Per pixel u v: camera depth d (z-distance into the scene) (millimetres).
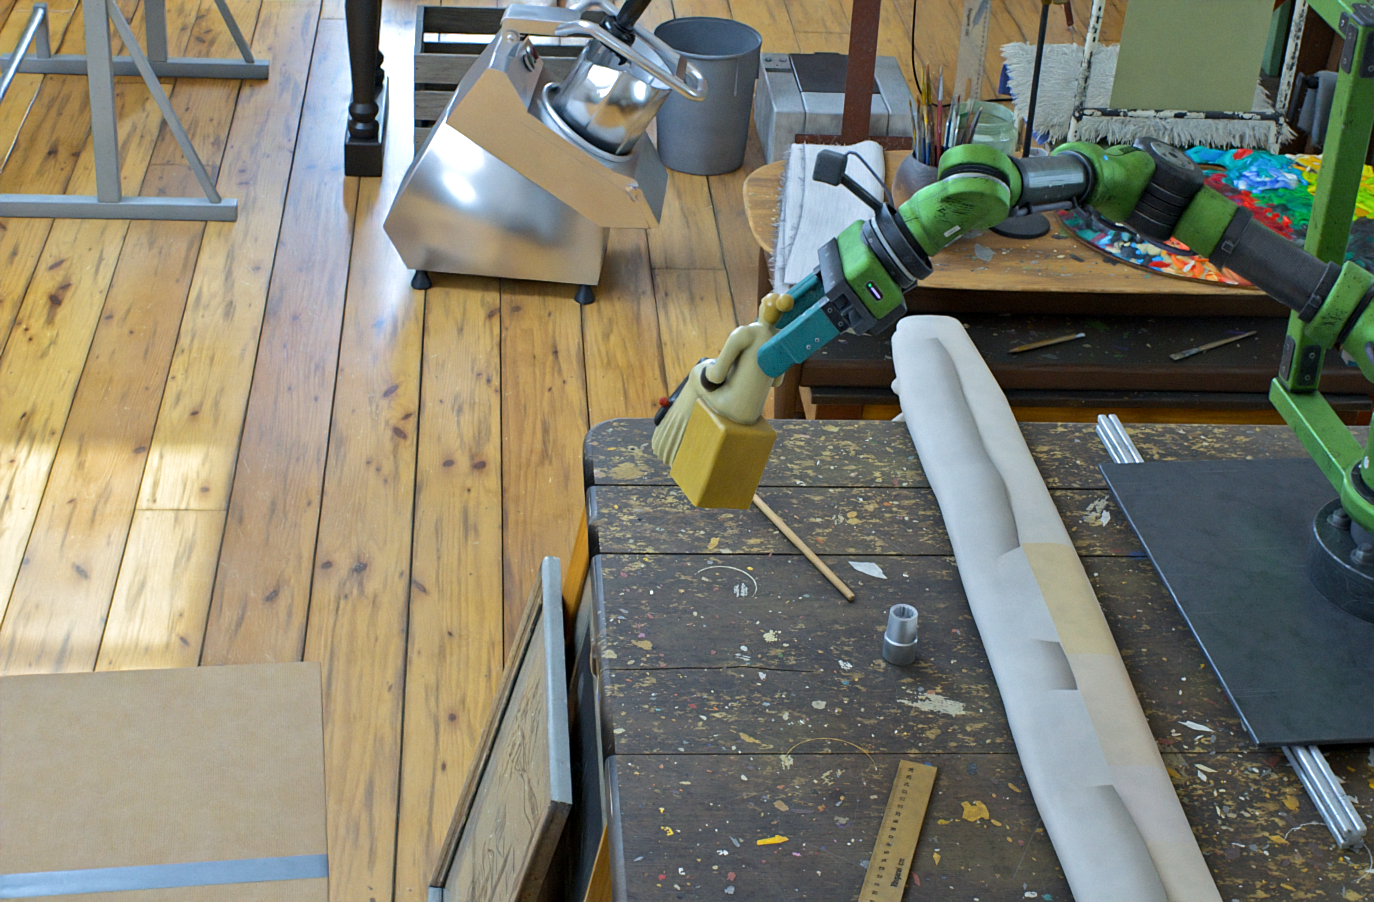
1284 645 2054
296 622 3385
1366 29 2098
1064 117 4045
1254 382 3448
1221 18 3888
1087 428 2437
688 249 4576
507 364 4115
